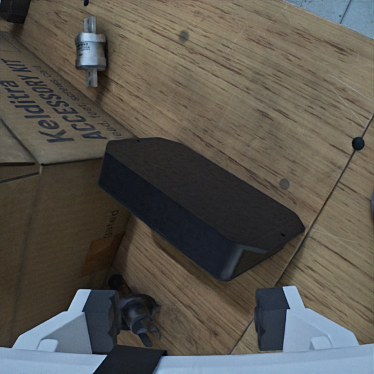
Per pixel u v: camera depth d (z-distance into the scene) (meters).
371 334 0.245
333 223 0.254
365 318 0.247
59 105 0.343
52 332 0.116
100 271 0.390
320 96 0.248
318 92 0.248
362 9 0.982
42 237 0.296
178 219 0.229
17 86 0.343
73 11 0.390
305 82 0.253
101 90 0.376
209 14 0.290
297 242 0.272
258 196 0.275
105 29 0.363
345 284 0.253
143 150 0.283
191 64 0.307
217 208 0.238
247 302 0.305
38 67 0.405
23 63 0.399
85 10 0.378
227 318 0.319
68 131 0.308
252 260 0.231
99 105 0.380
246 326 0.309
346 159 0.243
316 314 0.123
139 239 0.370
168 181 0.250
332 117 0.245
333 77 0.241
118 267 0.395
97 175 0.302
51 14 0.415
